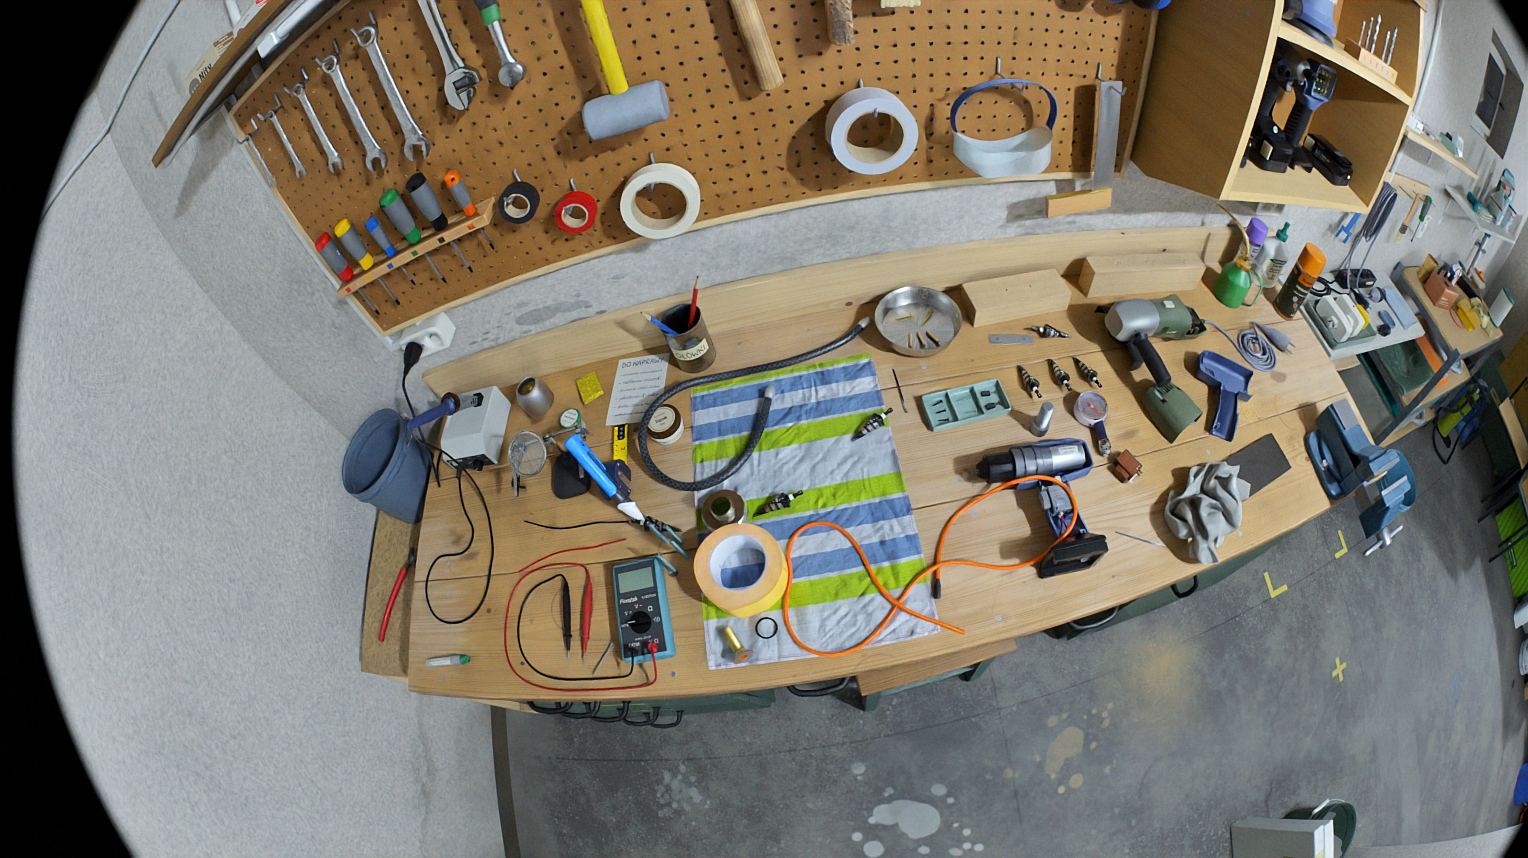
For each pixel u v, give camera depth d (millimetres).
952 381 881
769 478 825
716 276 911
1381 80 311
